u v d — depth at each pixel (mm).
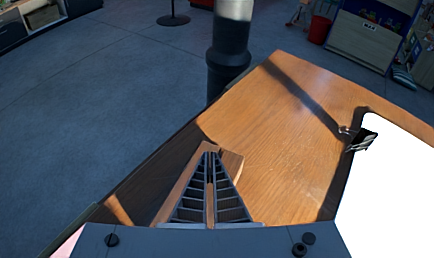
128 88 1798
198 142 329
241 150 324
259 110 383
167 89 1806
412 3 1653
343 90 447
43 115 1546
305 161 316
